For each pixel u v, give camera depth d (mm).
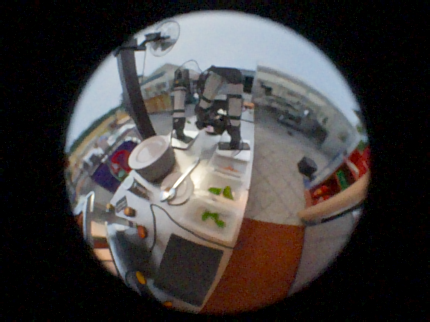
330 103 862
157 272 101
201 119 465
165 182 354
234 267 544
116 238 118
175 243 201
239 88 257
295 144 2222
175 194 328
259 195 1192
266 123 3055
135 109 307
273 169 1522
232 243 219
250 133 673
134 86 222
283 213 966
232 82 236
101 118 49660
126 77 146
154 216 260
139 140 1285
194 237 230
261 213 1010
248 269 502
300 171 1423
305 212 733
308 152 2009
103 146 566
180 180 358
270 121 3301
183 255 176
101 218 79
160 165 343
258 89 2596
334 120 1715
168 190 329
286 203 1064
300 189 1198
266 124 2979
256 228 876
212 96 331
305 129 2814
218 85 280
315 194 937
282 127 3027
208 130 646
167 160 374
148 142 404
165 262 142
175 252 179
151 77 2127
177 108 432
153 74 2171
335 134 1335
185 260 164
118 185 882
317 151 2143
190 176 380
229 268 538
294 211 952
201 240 225
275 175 1429
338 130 1140
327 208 401
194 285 94
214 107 896
